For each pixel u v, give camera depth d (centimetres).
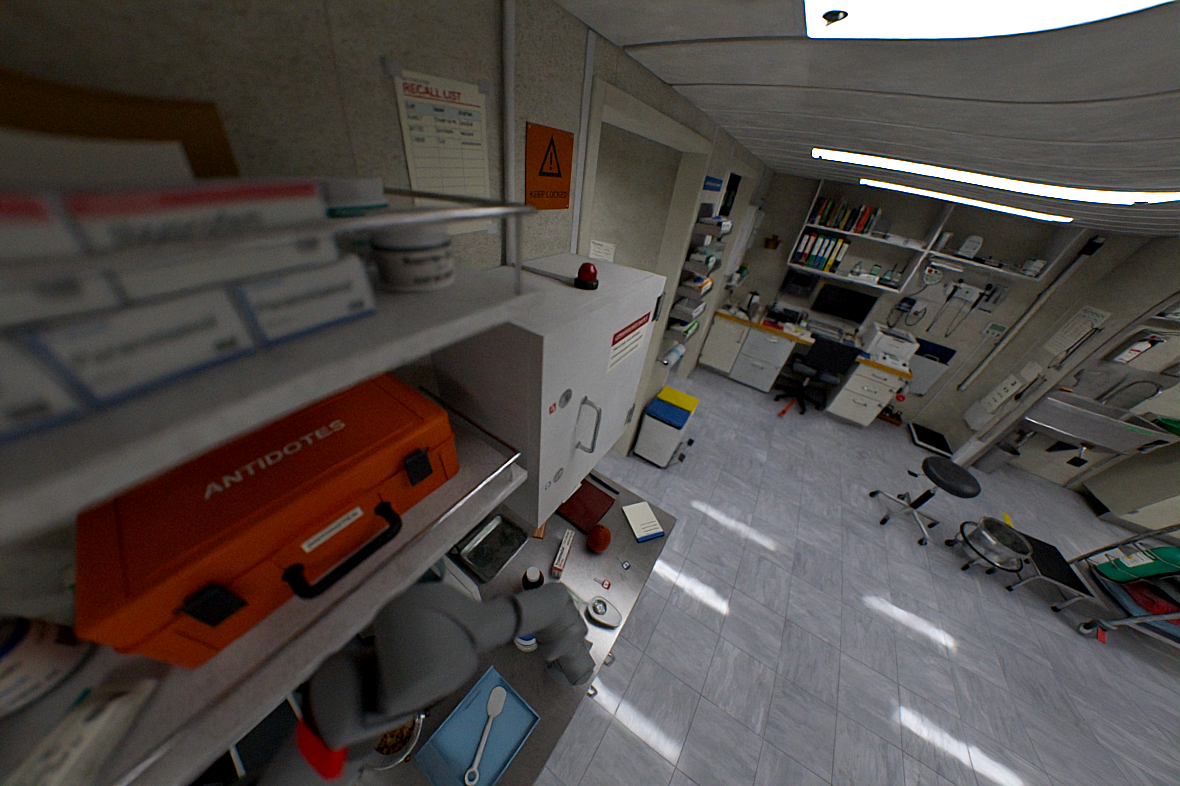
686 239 147.5
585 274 51.7
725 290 330.8
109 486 10.6
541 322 40.3
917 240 247.7
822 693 130.0
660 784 105.2
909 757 109.7
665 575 174.2
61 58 17.2
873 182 197.8
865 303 283.9
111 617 18.5
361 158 35.5
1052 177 86.3
